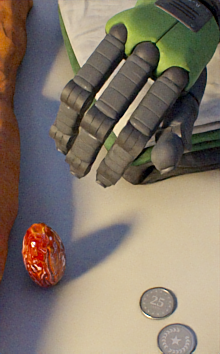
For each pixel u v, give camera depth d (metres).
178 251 0.428
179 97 0.373
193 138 0.458
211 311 0.391
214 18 0.414
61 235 0.446
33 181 0.489
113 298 0.404
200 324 0.385
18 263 0.430
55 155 0.510
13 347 0.382
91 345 0.379
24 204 0.471
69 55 0.566
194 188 0.472
